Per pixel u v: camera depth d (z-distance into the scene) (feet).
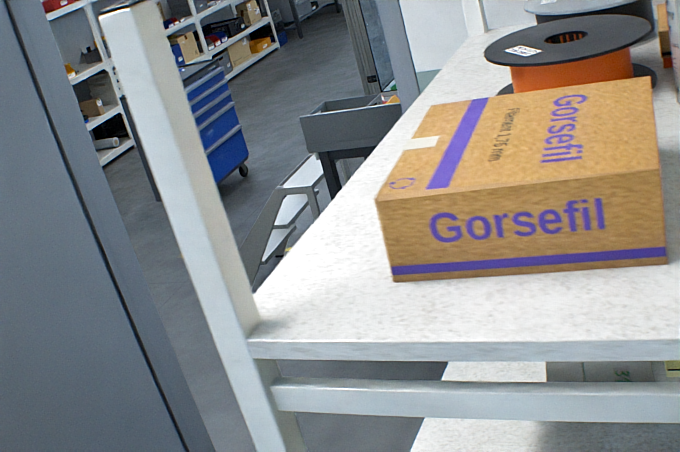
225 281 1.935
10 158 7.078
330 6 41.508
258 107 26.822
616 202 1.760
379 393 1.946
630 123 1.962
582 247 1.840
